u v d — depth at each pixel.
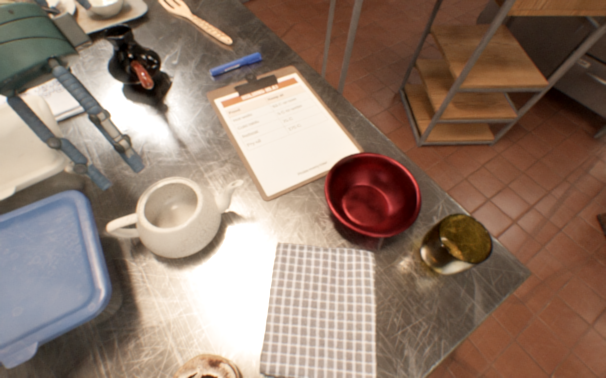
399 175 0.520
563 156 1.750
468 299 0.449
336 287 0.390
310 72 0.721
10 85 0.320
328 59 2.180
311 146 0.594
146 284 0.448
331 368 0.348
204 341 0.410
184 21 0.824
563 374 1.161
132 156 0.381
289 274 0.395
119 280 0.450
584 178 1.669
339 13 2.516
